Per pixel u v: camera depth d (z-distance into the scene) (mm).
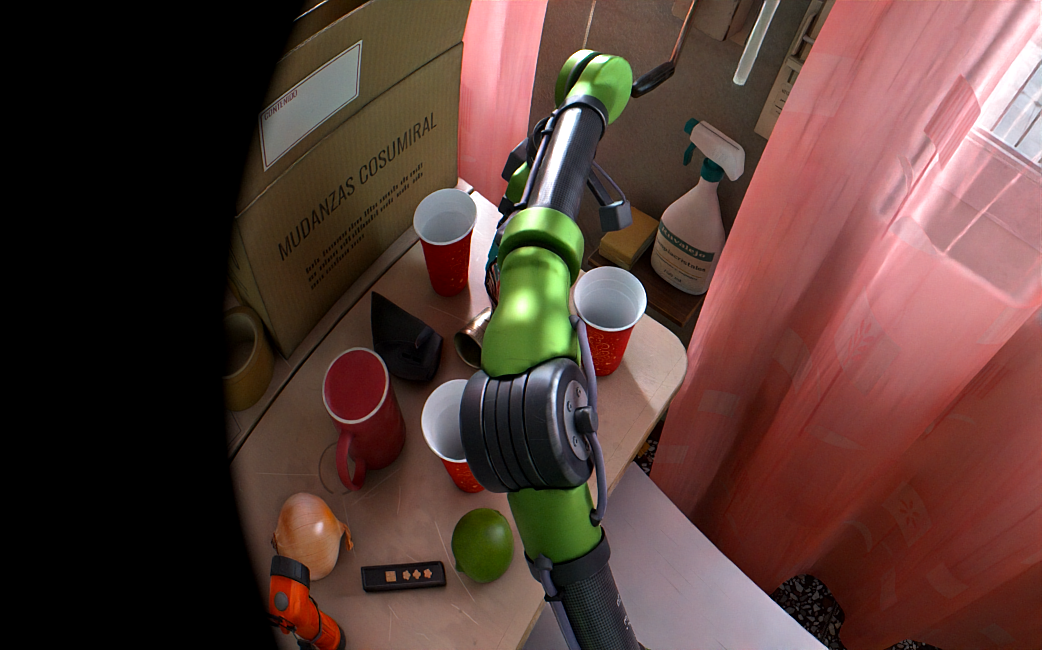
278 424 395
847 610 1385
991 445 959
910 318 707
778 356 932
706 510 1276
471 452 298
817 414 862
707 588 748
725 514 1223
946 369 747
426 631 421
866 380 781
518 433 304
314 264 433
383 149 479
